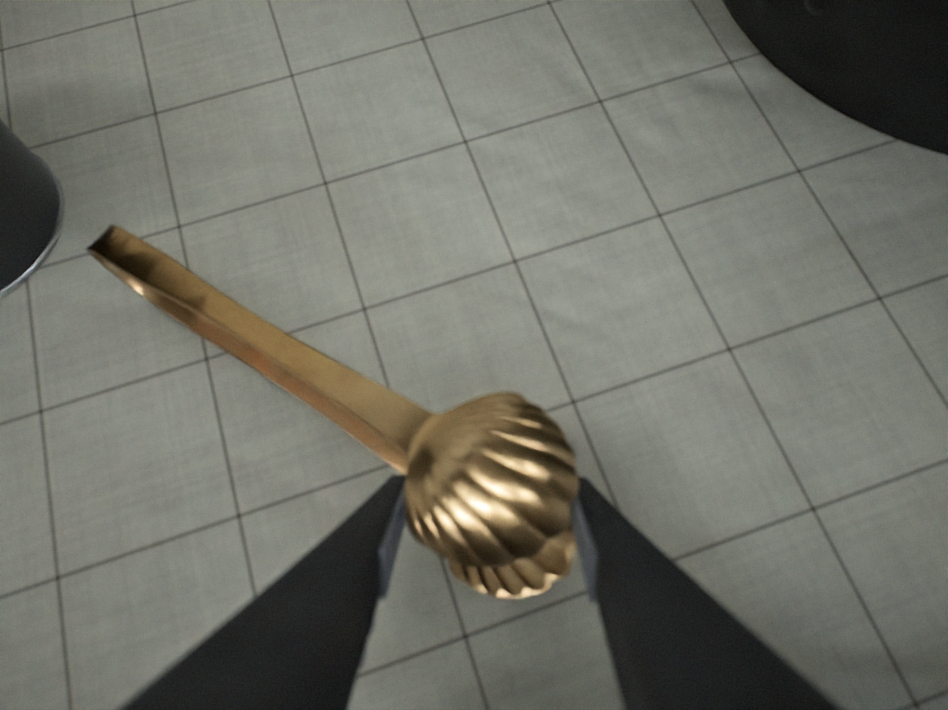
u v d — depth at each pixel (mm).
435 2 266
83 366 214
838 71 226
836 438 198
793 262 219
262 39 262
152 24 266
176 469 201
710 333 211
